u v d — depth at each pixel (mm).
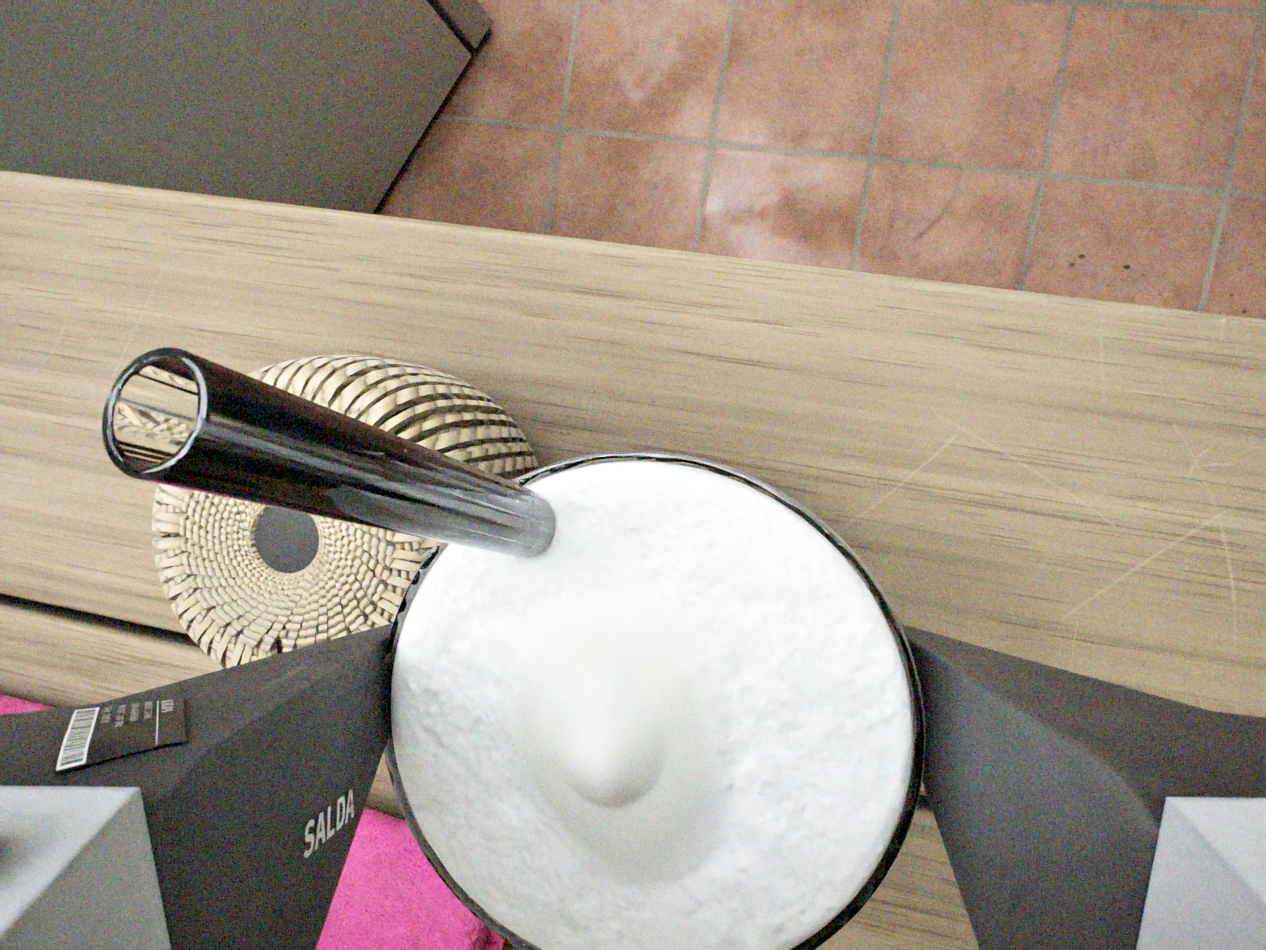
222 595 165
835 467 213
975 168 1000
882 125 1016
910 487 210
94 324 250
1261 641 198
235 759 67
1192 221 962
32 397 255
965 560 209
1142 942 56
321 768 85
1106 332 200
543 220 1098
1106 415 201
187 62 733
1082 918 63
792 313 213
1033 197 990
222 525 164
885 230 1022
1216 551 199
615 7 1065
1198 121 954
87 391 251
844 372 212
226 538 164
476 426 186
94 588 255
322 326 236
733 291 215
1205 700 201
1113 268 979
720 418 218
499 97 1099
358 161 1024
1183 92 955
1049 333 202
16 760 62
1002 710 77
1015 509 206
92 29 643
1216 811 52
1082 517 204
